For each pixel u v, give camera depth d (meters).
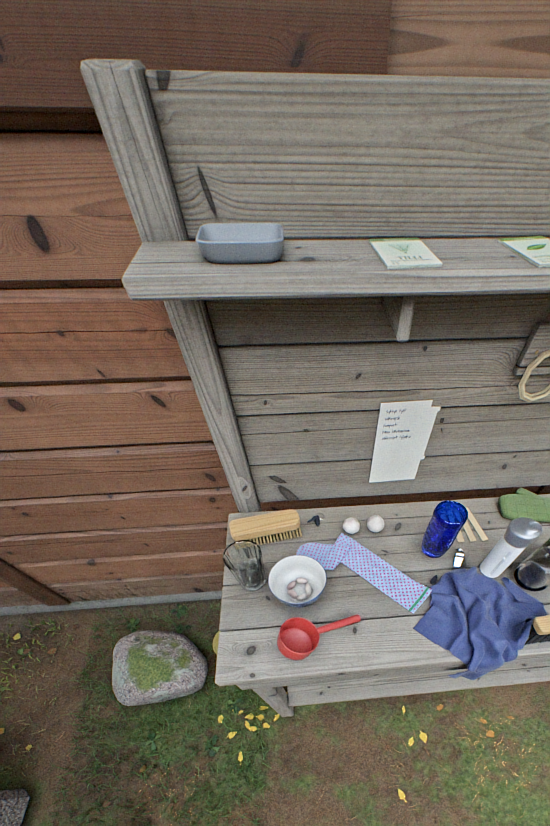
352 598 0.736
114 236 0.534
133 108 0.330
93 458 0.894
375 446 0.749
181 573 1.447
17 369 0.688
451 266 0.382
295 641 0.669
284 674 0.646
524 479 0.898
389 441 0.742
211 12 0.375
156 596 1.609
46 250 0.541
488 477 0.878
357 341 0.560
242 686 0.702
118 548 1.249
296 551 0.800
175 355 0.694
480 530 0.839
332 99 0.352
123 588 1.512
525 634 0.655
